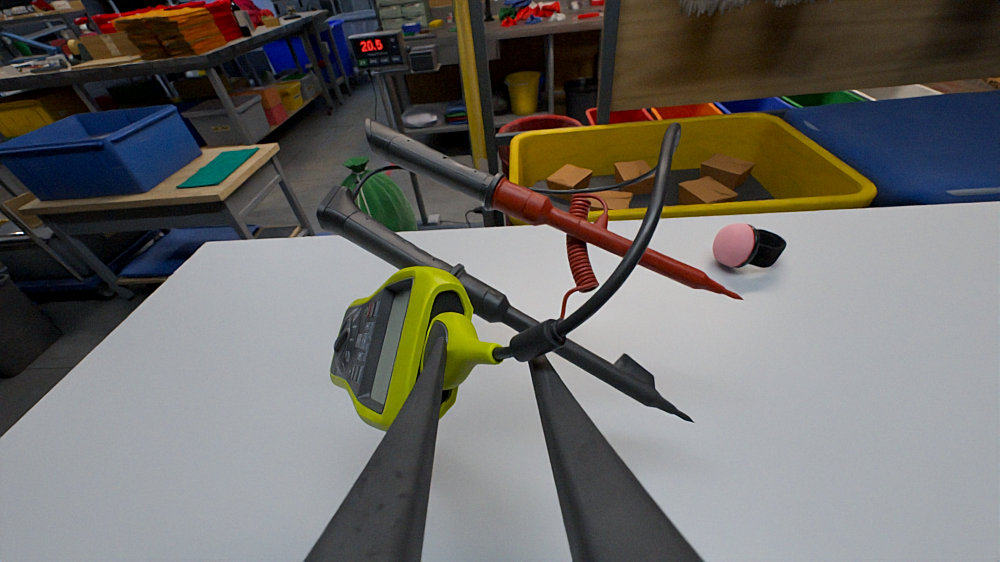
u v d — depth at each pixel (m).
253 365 0.589
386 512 0.089
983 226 0.654
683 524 0.379
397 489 0.095
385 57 1.784
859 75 1.298
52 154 1.636
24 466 0.500
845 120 1.203
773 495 0.389
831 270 0.614
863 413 0.441
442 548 0.384
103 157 1.635
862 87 1.322
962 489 0.377
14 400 1.726
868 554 0.347
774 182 1.267
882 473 0.394
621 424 0.460
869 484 0.388
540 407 0.134
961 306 0.537
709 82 1.331
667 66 1.304
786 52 1.263
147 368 0.606
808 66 1.287
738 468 0.411
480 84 1.330
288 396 0.539
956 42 1.225
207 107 3.404
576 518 0.086
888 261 0.616
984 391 0.446
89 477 0.479
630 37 1.253
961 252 0.614
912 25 1.201
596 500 0.088
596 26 2.498
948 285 0.567
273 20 3.583
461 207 2.593
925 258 0.612
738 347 0.524
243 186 1.860
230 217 1.772
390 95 1.928
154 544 0.414
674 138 0.155
